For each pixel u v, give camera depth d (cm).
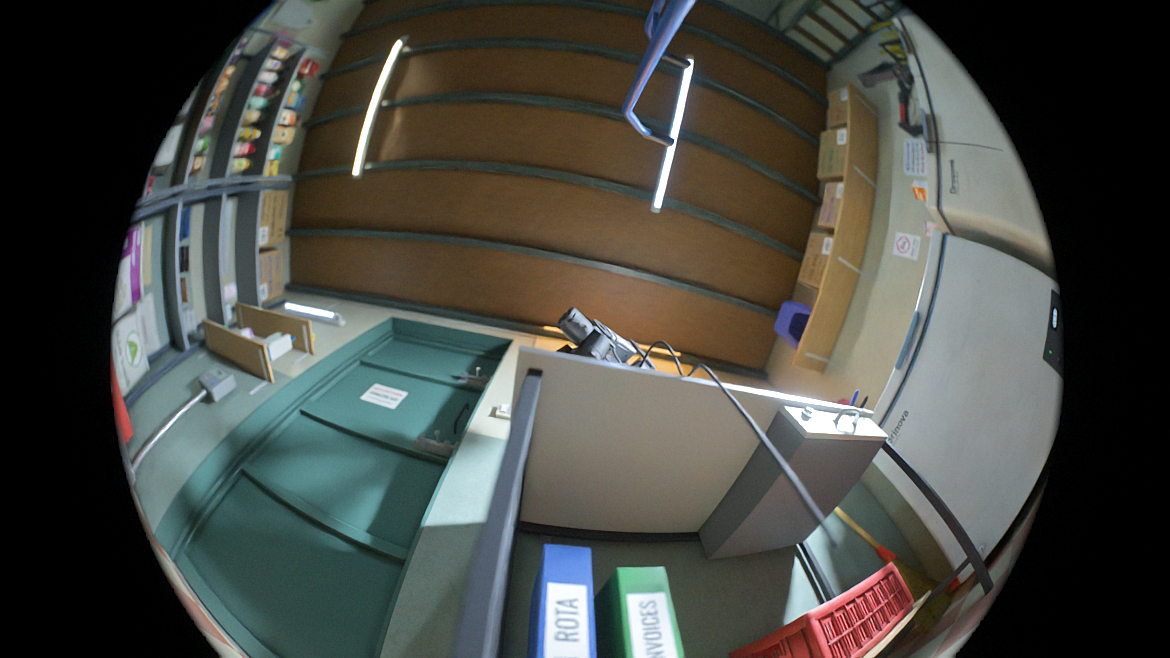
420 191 163.9
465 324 190.3
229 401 56.6
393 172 155.1
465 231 178.6
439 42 105.0
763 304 205.2
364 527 62.4
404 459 93.6
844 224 119.7
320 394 104.3
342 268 180.3
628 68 133.0
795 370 189.0
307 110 105.4
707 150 158.9
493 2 93.4
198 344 61.4
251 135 52.7
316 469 71.2
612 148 159.8
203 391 43.7
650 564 65.1
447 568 51.8
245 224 92.0
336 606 35.6
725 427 56.9
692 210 169.3
